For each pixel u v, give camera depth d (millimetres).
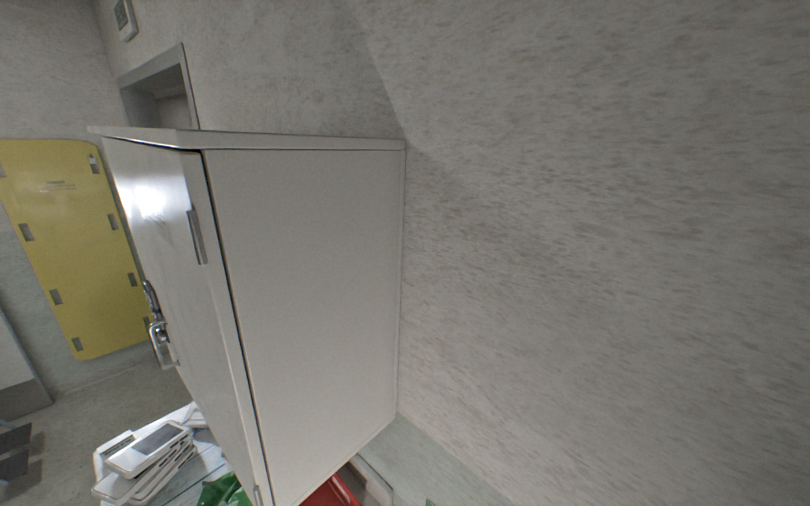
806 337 274
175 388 2407
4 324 1940
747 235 282
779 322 282
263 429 462
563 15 331
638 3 290
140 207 542
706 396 333
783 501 313
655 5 283
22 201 1884
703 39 269
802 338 275
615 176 337
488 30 386
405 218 567
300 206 403
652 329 351
